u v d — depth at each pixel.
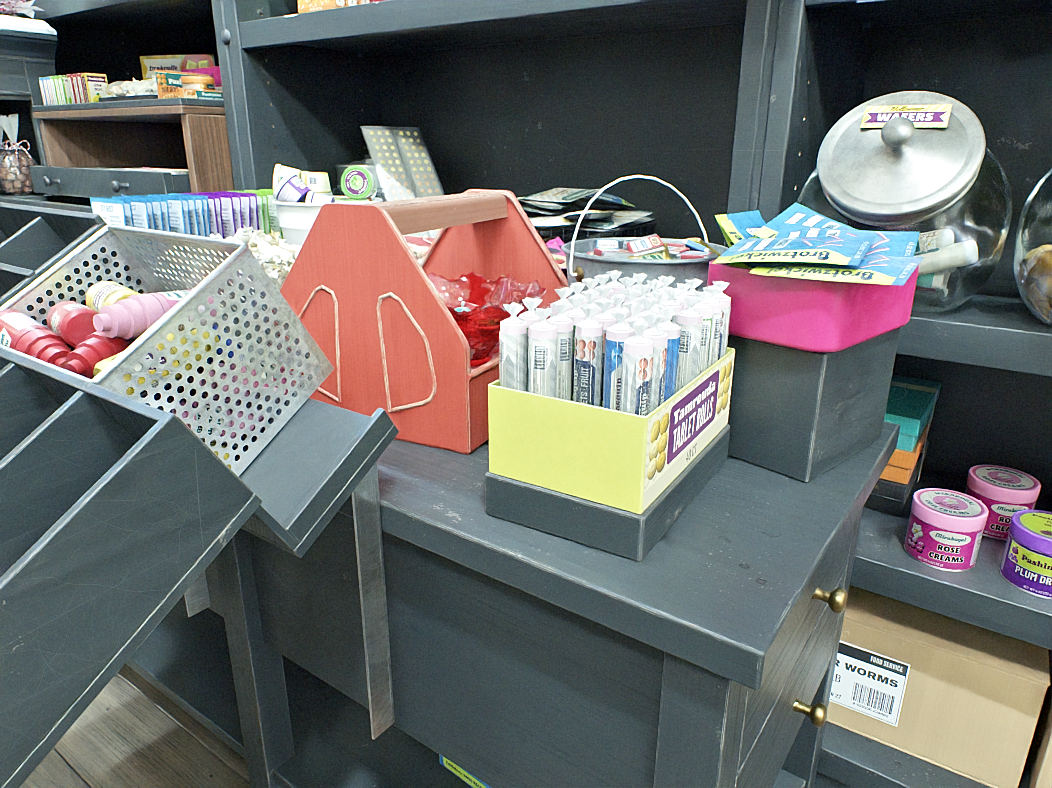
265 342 0.563
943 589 0.765
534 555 0.494
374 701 0.609
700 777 0.465
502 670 0.581
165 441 0.392
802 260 0.549
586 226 1.122
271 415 0.581
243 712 0.849
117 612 0.388
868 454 0.662
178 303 0.499
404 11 0.982
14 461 0.427
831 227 0.639
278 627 0.782
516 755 0.599
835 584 0.711
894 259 0.550
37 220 0.711
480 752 0.627
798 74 0.724
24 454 0.431
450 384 0.638
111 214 0.914
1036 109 0.858
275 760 0.862
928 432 1.021
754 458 0.635
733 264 0.610
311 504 0.502
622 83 1.151
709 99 1.078
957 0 0.758
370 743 0.903
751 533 0.525
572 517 0.504
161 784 0.961
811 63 0.752
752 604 0.443
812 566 0.484
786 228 0.639
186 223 0.972
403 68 1.403
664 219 1.169
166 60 1.637
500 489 0.533
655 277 0.675
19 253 0.703
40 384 0.518
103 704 1.097
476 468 0.627
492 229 0.860
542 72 1.229
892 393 0.946
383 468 0.626
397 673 0.670
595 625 0.509
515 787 0.611
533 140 1.274
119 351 0.512
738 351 0.624
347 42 1.247
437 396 0.648
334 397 0.702
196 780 0.967
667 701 0.465
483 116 1.323
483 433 0.671
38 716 0.364
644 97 1.136
